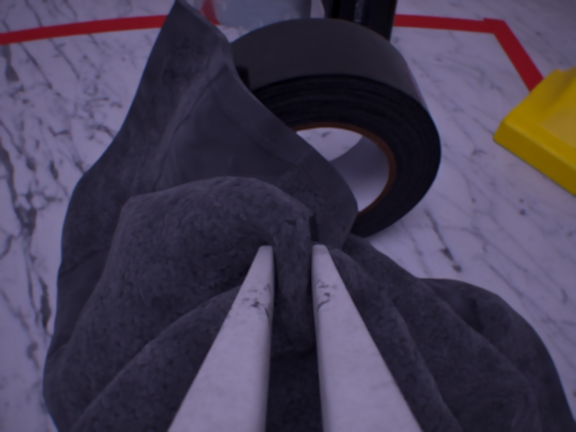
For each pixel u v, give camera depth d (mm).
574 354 193
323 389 60
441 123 286
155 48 164
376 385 56
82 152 261
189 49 157
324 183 155
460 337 166
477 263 223
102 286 124
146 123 191
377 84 142
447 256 225
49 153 261
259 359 63
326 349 65
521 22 384
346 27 157
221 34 150
